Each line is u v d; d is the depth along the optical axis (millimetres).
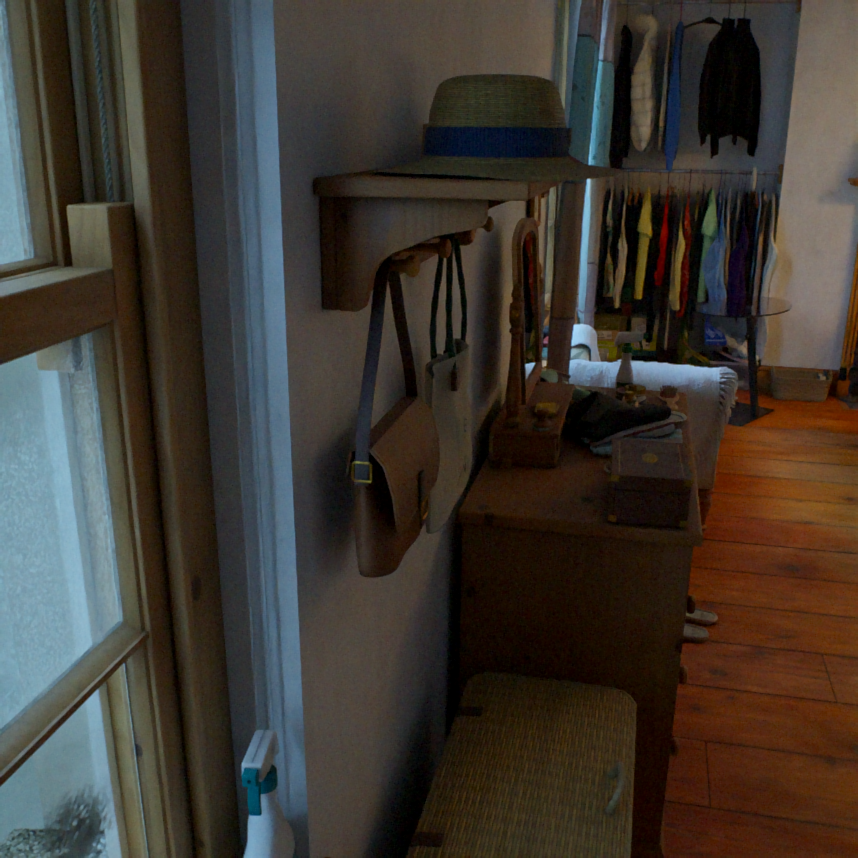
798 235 5841
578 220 3299
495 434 2151
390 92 1262
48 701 813
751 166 6093
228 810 1143
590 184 4257
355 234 1022
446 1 1544
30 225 833
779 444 5081
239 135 888
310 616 1106
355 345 1198
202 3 874
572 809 1454
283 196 923
